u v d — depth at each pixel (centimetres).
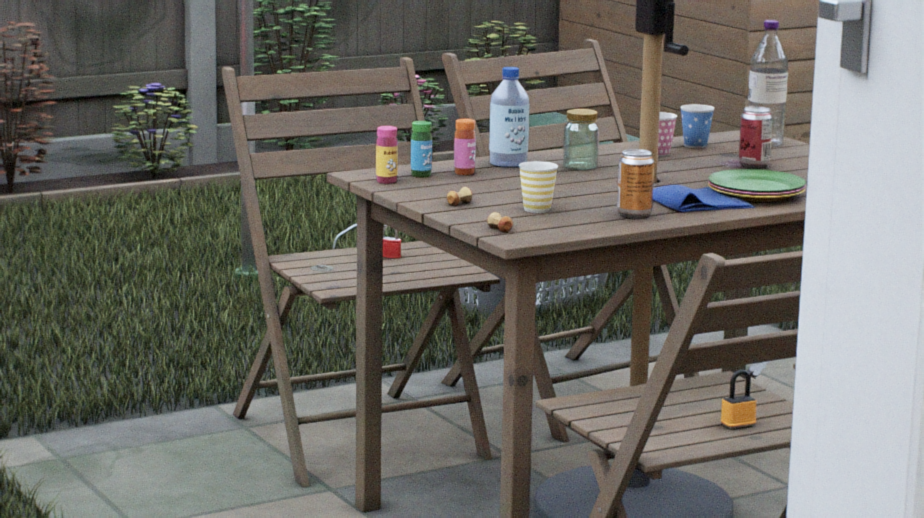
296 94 467.0
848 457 122.4
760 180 407.1
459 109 487.8
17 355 512.7
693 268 627.3
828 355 123.3
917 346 115.4
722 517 420.2
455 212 382.9
